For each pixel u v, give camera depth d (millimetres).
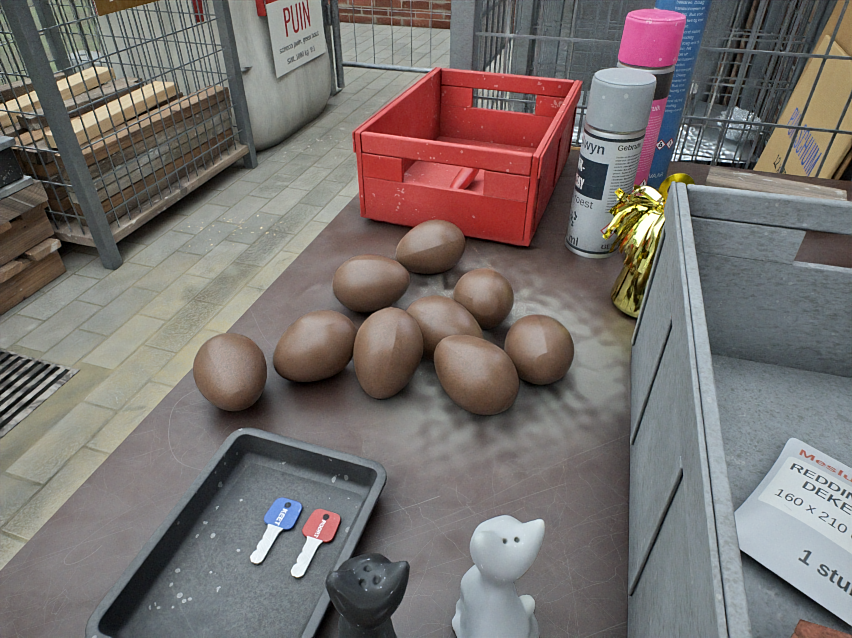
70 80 2143
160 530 382
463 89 912
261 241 1934
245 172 2376
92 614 339
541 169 639
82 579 382
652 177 815
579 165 653
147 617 359
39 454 1234
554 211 785
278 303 623
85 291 1714
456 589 375
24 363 1464
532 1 1396
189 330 1563
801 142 1125
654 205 552
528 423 486
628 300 593
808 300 477
